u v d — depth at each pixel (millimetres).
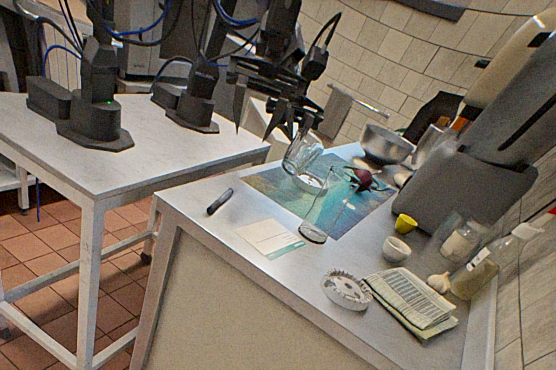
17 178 1838
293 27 552
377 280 719
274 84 640
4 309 1279
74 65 1605
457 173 962
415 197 1036
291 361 743
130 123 1070
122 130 992
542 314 565
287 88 641
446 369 627
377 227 980
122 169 857
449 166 963
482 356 593
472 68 2639
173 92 1242
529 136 902
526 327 571
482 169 942
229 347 828
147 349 1007
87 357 1157
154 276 828
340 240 839
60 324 1582
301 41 870
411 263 892
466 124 1238
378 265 817
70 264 1539
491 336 632
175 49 2231
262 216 789
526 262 782
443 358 647
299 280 663
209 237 681
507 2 2541
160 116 1196
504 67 1141
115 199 812
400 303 688
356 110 3031
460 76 2669
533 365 484
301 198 932
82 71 810
